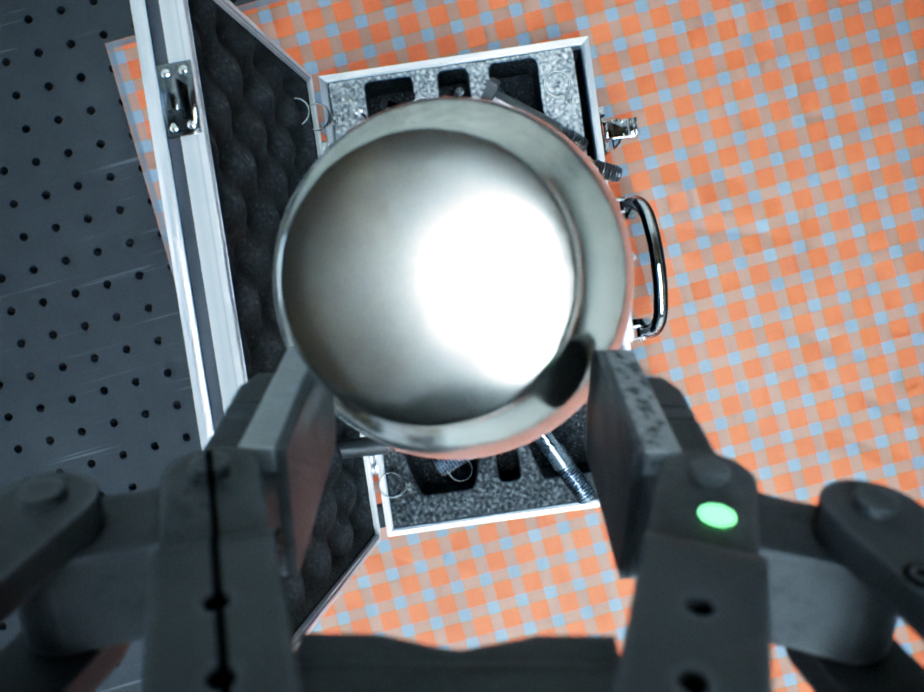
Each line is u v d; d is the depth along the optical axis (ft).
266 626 0.221
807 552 0.304
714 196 1.883
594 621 1.924
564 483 1.722
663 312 1.651
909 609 0.265
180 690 0.200
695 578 0.241
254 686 0.202
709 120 1.876
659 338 1.896
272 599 0.231
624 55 1.871
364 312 0.358
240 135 1.336
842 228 1.884
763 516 0.325
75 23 1.879
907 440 1.902
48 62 1.883
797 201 1.882
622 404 0.386
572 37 1.871
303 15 1.872
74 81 1.884
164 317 1.904
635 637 0.218
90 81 1.884
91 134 1.889
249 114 1.360
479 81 1.716
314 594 1.340
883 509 0.294
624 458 0.366
